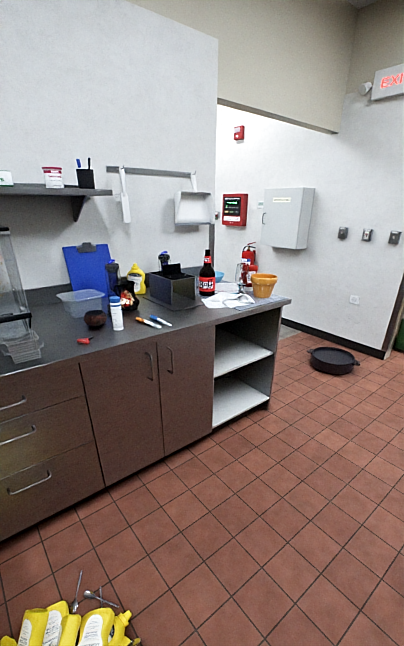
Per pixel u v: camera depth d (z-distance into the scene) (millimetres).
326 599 1027
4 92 1159
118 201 1585
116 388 1186
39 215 1387
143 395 1285
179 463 1599
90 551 1170
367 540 1220
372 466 1585
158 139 1595
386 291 2536
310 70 2056
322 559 1152
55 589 1045
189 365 1391
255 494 1426
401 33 1982
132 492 1428
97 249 1596
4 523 1087
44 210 1393
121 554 1163
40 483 1123
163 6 1382
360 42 2174
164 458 1627
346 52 2204
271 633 940
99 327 1243
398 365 2624
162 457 1505
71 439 1140
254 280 1607
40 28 1153
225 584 1071
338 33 2092
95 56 1295
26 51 1153
